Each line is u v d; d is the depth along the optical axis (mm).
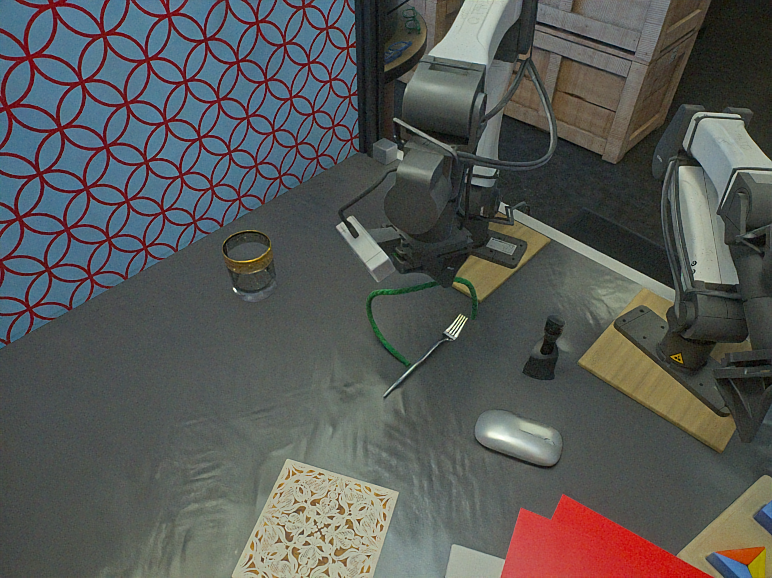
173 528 678
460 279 781
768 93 3102
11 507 693
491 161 592
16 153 745
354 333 892
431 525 684
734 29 3722
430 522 686
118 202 887
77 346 867
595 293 959
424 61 587
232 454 745
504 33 686
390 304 936
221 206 1044
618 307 937
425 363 852
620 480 727
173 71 848
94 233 883
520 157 2630
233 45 900
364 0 1017
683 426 774
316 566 649
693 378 816
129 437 761
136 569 645
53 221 826
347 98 1146
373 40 1064
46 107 744
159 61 825
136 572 643
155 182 918
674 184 852
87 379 825
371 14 1028
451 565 458
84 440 757
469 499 707
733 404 659
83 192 838
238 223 1077
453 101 564
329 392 814
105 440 757
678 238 773
